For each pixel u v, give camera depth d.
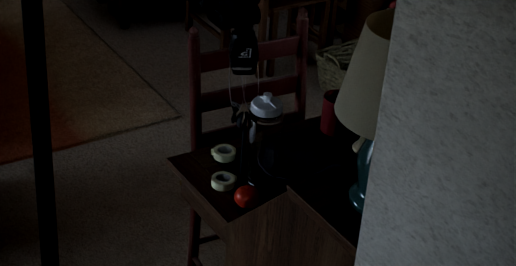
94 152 3.495
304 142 2.205
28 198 3.208
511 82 0.996
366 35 1.387
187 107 3.848
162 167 3.437
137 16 4.410
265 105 1.888
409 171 1.190
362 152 1.512
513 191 1.033
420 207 1.188
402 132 1.183
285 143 2.195
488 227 1.084
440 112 1.109
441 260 1.176
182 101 3.890
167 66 4.165
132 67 4.103
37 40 2.103
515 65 0.986
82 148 3.514
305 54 2.581
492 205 1.069
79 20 4.517
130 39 4.385
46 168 2.294
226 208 1.957
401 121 1.180
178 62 4.208
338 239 1.495
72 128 3.623
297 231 1.622
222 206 1.963
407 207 1.212
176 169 2.080
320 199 1.569
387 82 1.186
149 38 4.410
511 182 1.033
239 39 1.908
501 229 1.065
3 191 3.234
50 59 4.131
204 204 1.993
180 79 4.063
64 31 4.395
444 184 1.135
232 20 1.849
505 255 1.070
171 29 4.517
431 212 1.170
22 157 3.417
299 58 2.583
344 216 1.530
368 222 1.299
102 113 3.741
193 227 2.651
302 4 4.022
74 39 4.325
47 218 2.373
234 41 1.917
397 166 1.210
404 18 1.126
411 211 1.206
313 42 4.498
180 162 2.103
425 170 1.161
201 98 2.466
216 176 2.030
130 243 3.028
